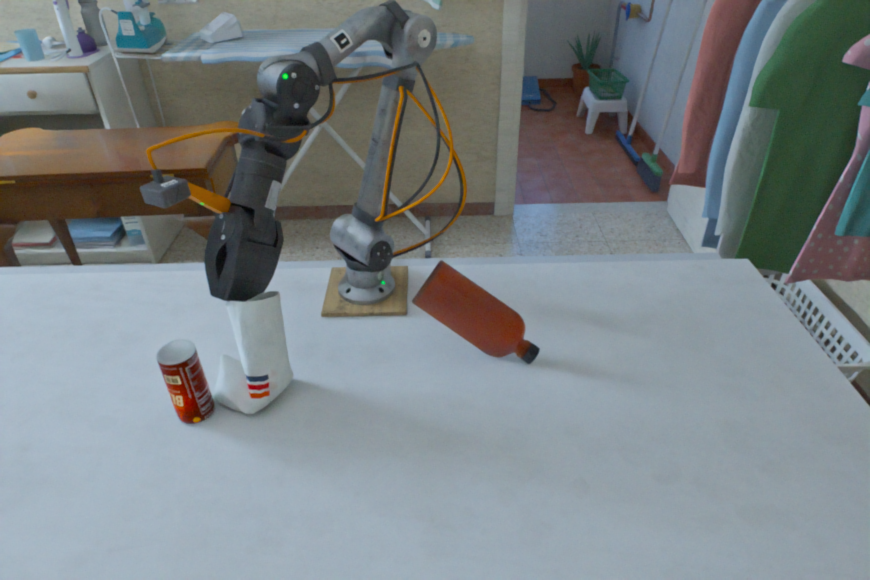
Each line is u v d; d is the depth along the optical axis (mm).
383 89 964
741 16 1546
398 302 1089
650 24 3535
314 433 850
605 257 1223
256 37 2303
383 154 992
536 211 2969
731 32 1567
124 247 2606
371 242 1013
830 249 1347
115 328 1055
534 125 3953
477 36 2472
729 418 860
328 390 920
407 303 1101
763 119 1394
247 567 688
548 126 3933
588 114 3780
